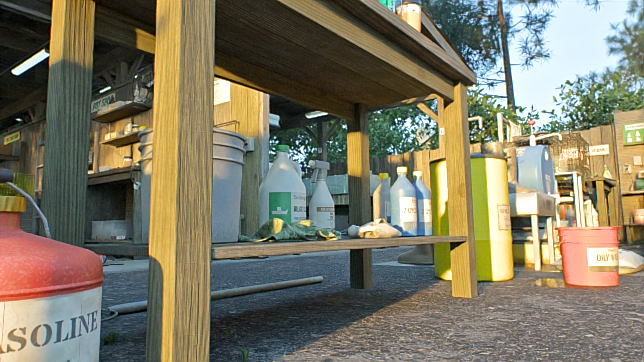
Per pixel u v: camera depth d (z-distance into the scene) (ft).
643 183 19.875
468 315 4.119
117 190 17.311
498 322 3.794
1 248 1.696
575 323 3.712
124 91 18.791
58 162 3.152
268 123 13.591
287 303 4.950
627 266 7.343
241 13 3.741
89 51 3.391
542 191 10.191
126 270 9.689
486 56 60.374
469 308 4.481
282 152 4.503
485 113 33.273
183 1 2.326
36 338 1.642
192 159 2.286
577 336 3.269
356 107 6.386
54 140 3.178
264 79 4.978
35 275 1.659
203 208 2.314
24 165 25.346
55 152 3.150
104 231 15.662
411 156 28.504
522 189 8.720
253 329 3.656
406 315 4.161
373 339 3.265
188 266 2.213
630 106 23.775
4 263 1.609
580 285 6.130
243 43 4.337
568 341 3.130
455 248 5.307
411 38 4.277
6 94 26.521
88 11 3.411
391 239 3.831
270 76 5.059
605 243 6.011
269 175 4.406
